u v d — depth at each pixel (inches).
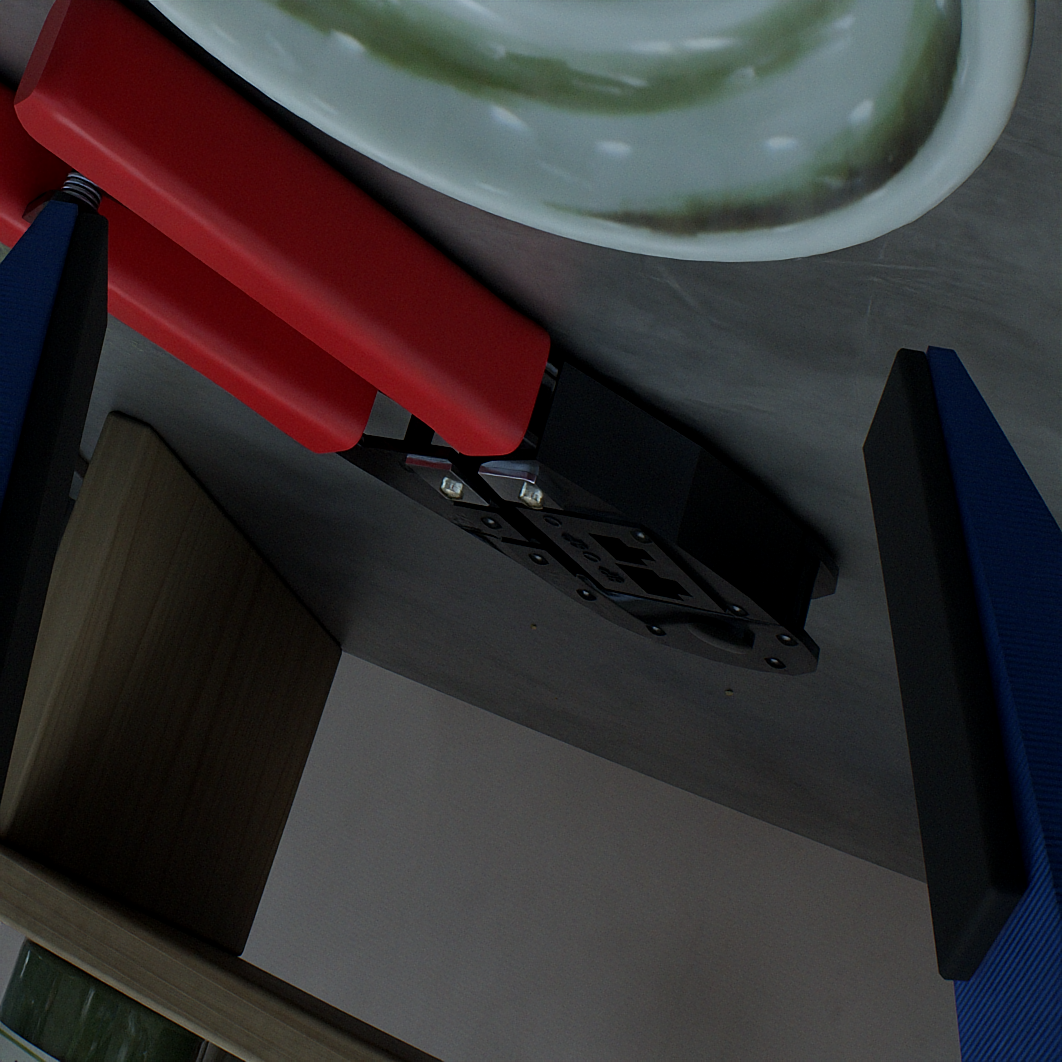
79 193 10.56
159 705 18.84
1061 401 8.17
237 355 11.53
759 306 8.92
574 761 26.12
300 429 11.96
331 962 26.48
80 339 3.71
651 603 12.00
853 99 5.69
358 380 11.77
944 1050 22.66
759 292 8.79
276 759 22.18
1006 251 7.28
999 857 2.93
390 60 7.03
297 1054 14.37
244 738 21.12
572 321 10.28
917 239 7.57
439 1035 25.23
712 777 19.95
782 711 15.84
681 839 25.04
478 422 10.20
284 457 16.21
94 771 17.76
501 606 17.32
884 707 14.18
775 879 24.36
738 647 11.70
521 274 10.05
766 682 15.21
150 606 18.21
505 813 26.25
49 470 3.46
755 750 17.73
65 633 16.95
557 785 26.08
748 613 11.16
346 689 28.21
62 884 15.79
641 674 17.10
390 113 7.07
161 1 6.86
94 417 18.53
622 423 10.64
